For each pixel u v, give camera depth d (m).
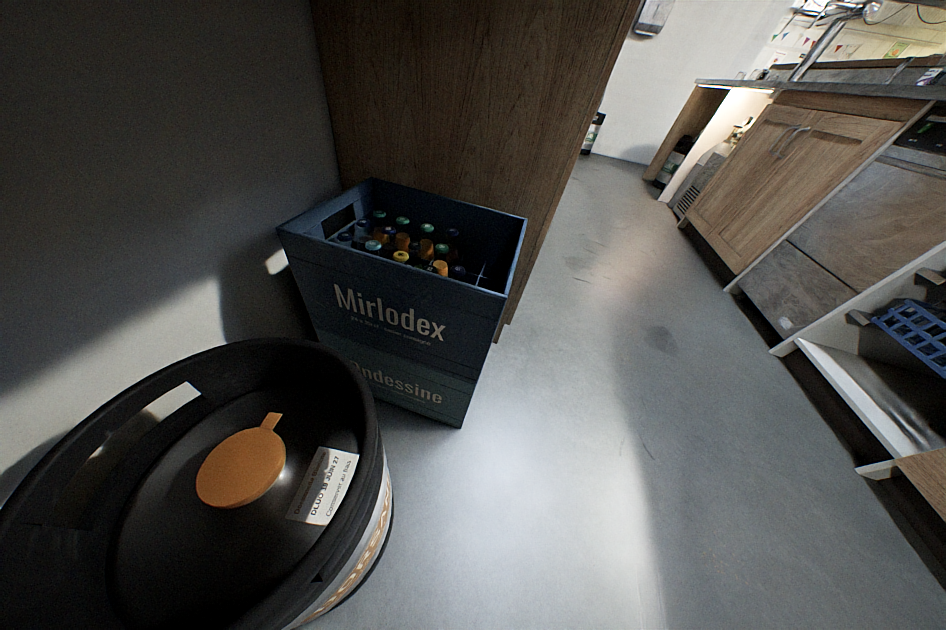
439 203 0.627
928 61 1.339
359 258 0.417
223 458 0.272
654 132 3.542
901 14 8.161
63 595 0.205
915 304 0.843
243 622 0.176
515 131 0.542
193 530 0.254
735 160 1.733
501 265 0.690
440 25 0.471
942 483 0.672
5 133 0.259
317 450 0.314
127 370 0.406
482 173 0.612
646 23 2.891
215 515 0.261
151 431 0.304
